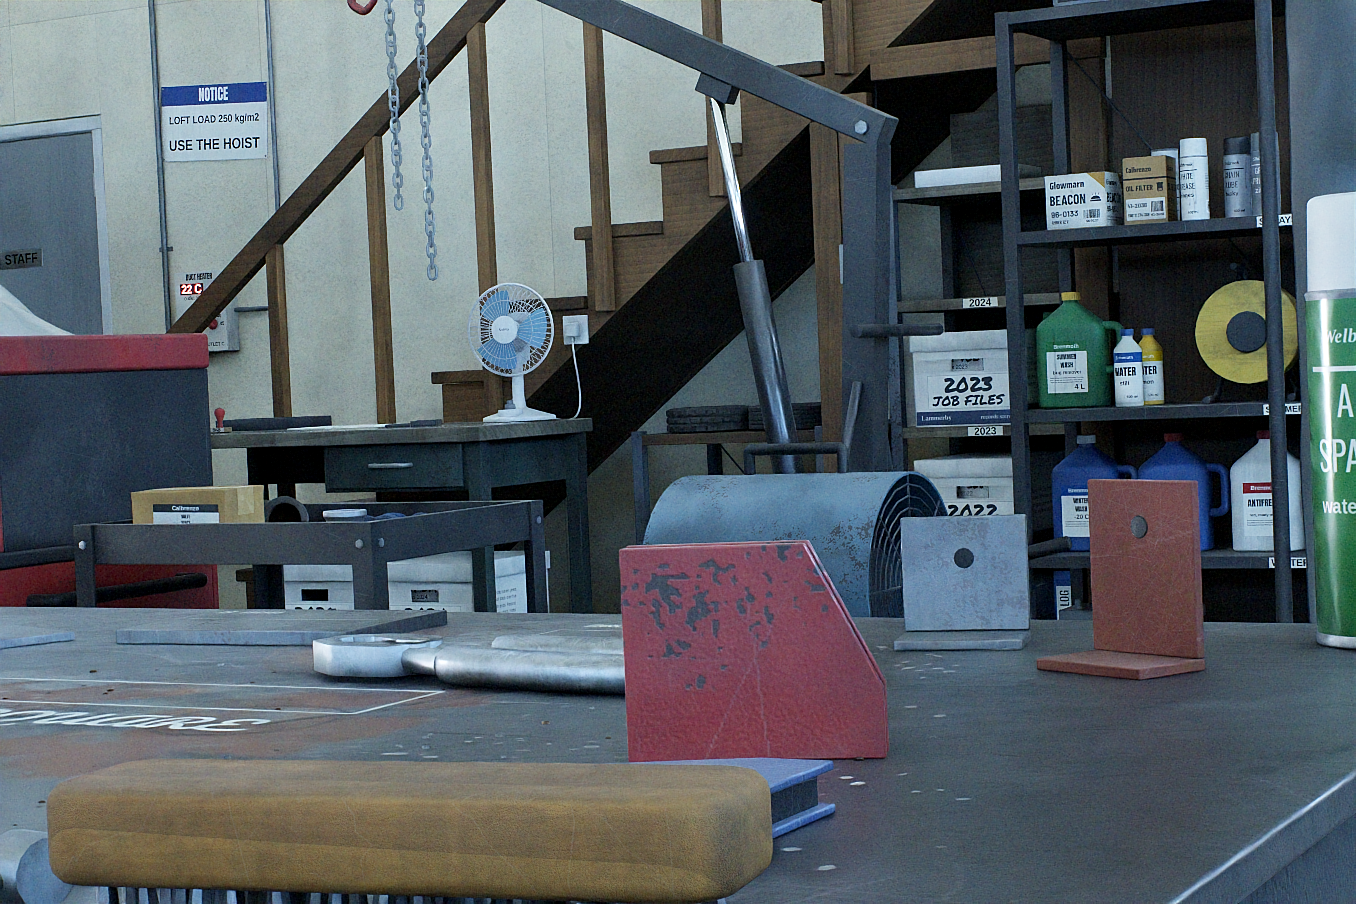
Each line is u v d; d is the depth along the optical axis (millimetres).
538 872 529
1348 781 751
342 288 8665
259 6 8781
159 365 3957
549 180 8217
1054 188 5969
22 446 3692
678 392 8013
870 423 4735
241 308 8858
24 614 1510
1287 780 749
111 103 9147
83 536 3597
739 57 4838
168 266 9052
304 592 7059
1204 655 1056
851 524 3497
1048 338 5993
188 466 4026
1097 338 5951
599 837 524
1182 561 1009
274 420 7273
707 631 829
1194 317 6185
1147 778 762
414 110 8473
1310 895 821
